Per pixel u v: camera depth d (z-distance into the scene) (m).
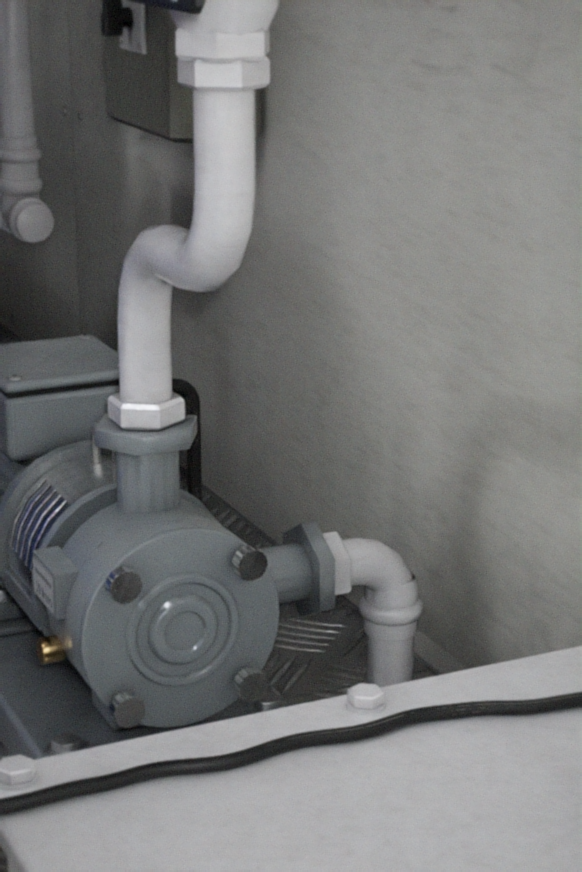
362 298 1.174
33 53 1.769
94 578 0.941
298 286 1.264
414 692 0.747
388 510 1.179
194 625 0.961
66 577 0.955
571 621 0.989
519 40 0.962
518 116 0.973
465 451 1.074
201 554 0.953
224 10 0.780
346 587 1.036
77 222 1.708
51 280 1.813
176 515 0.967
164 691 0.967
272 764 0.688
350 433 1.217
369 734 0.705
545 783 0.674
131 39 1.289
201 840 0.634
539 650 1.025
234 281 1.370
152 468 0.963
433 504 1.120
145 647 0.954
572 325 0.950
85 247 1.696
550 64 0.938
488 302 1.027
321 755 0.695
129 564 0.936
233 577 0.965
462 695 0.745
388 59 1.099
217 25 0.785
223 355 1.410
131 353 0.948
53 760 0.691
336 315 1.213
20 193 1.522
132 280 0.927
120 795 0.665
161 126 1.268
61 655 0.982
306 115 1.216
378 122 1.122
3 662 1.086
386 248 1.134
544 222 0.962
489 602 1.071
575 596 0.982
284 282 1.285
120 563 0.934
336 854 0.625
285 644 1.187
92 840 0.634
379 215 1.137
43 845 0.631
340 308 1.206
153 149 1.494
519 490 1.022
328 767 0.685
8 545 1.069
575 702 0.731
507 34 0.973
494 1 0.980
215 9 0.780
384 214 1.130
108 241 1.632
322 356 1.242
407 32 1.073
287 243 1.271
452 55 1.029
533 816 0.651
